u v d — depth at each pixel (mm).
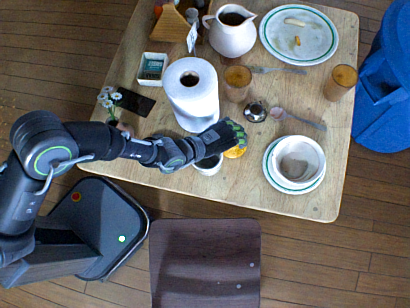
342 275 1508
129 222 1414
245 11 893
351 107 964
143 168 955
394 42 1048
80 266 1239
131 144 628
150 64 1038
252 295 1099
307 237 1575
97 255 1359
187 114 831
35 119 483
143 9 1117
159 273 1143
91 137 534
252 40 948
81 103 1867
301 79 1000
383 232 1549
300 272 1530
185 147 765
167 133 980
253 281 1113
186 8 1095
